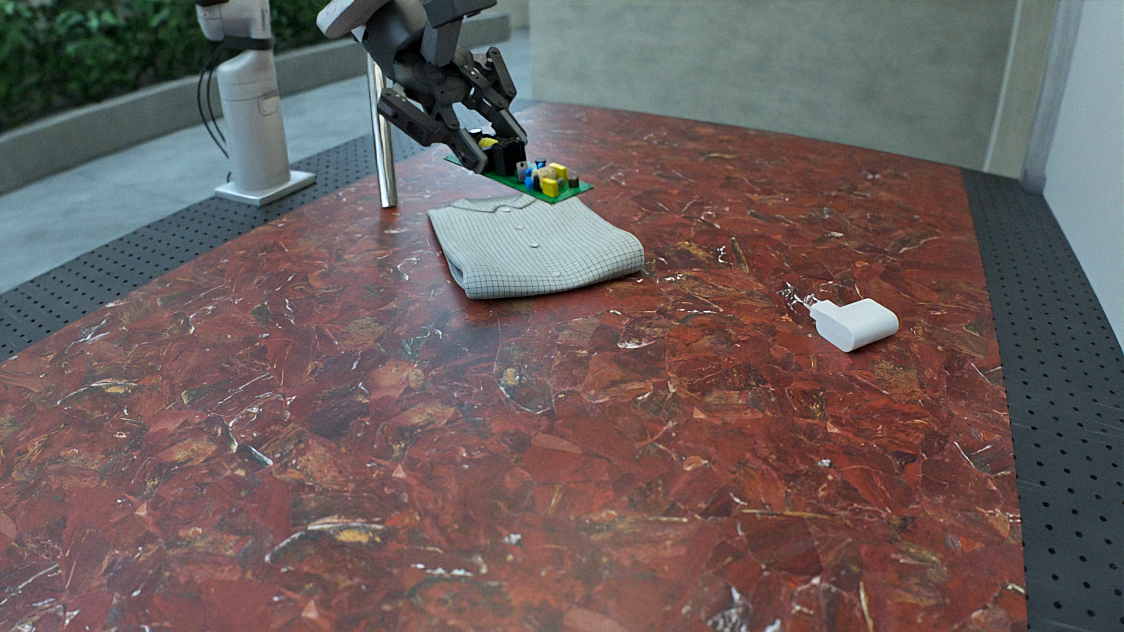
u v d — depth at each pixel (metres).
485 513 0.440
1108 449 0.468
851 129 3.340
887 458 0.479
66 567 0.369
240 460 0.476
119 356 0.596
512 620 0.364
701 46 3.538
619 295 0.710
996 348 0.611
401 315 0.672
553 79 4.072
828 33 3.174
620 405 0.545
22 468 0.447
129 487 0.441
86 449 0.474
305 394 0.553
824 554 0.401
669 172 1.075
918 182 1.073
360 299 0.702
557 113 1.435
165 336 0.631
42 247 2.897
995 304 0.694
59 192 3.677
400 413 0.534
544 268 0.730
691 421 0.526
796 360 0.600
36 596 0.344
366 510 0.439
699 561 0.402
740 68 3.490
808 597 0.372
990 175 1.140
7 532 0.387
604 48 3.818
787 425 0.519
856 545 0.406
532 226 0.842
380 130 0.876
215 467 0.468
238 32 0.875
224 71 0.889
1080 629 0.326
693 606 0.371
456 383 0.571
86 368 0.576
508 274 0.697
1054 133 1.026
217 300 0.699
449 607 0.371
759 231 0.865
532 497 0.454
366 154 1.183
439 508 0.443
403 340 0.631
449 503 0.447
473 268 0.694
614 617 0.366
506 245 0.793
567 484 0.465
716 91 3.616
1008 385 0.556
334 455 0.487
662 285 0.730
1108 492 0.425
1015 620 0.339
